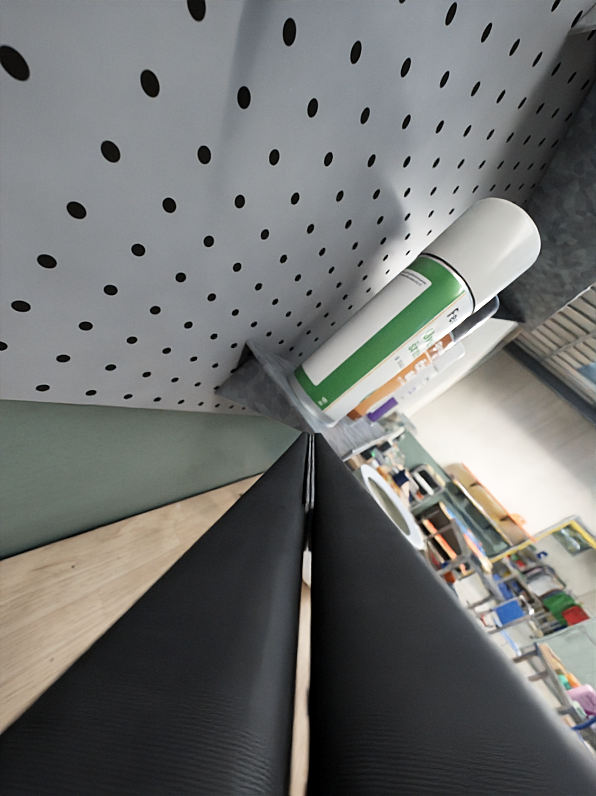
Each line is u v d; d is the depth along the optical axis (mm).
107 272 124
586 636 4807
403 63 126
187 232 130
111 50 78
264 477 81
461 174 216
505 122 198
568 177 284
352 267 231
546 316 463
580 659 4814
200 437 385
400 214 212
